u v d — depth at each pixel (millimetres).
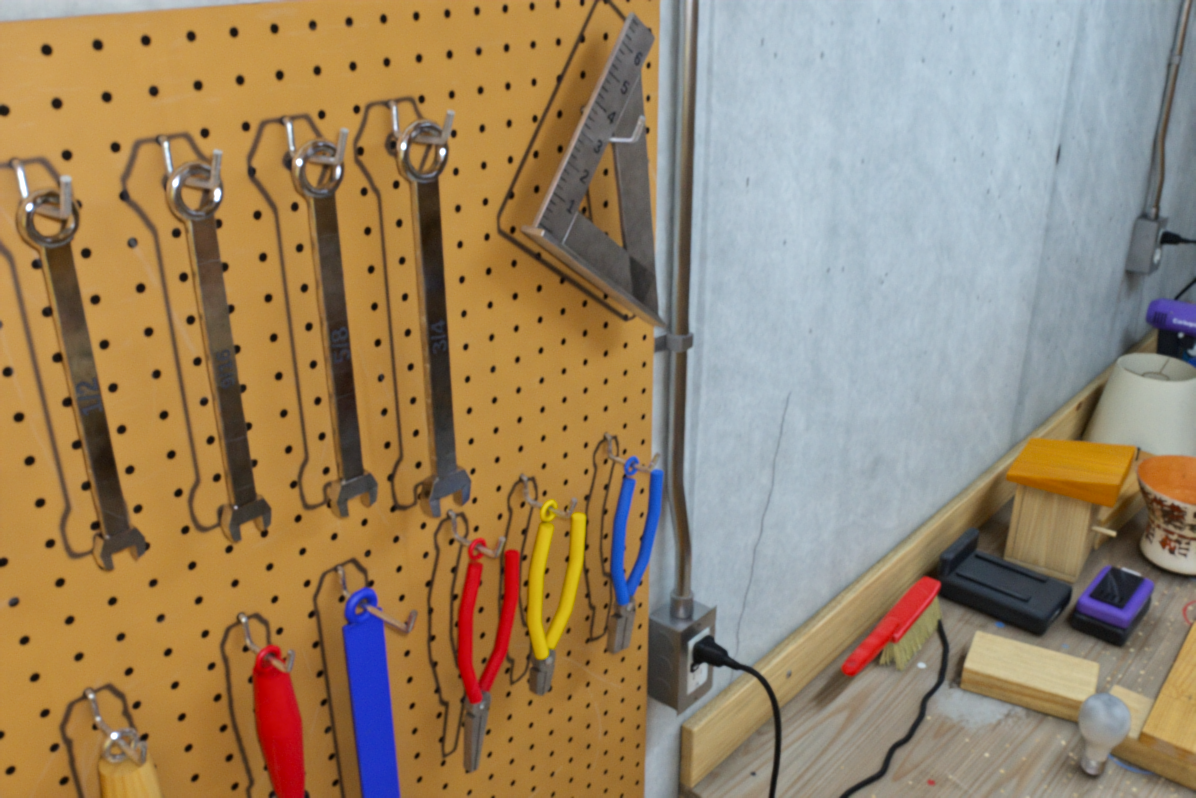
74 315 524
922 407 1510
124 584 621
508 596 841
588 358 885
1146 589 1526
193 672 675
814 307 1196
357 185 667
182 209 550
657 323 880
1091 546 1717
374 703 772
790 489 1274
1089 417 2120
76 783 632
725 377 1097
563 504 913
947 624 1542
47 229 534
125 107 547
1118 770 1272
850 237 1215
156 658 651
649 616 1109
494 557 786
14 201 519
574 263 790
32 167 521
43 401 556
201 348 617
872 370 1354
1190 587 1621
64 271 515
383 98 664
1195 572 1627
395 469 756
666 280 976
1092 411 2125
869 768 1281
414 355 741
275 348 655
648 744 1187
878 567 1519
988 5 1321
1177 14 1918
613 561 940
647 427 975
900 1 1155
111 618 621
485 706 850
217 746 705
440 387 723
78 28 519
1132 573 1549
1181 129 2141
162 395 607
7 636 576
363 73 648
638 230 839
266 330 647
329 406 698
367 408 723
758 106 1009
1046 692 1352
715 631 1133
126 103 546
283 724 689
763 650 1340
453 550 826
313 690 756
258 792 743
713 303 1043
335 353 650
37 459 562
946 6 1238
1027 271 1682
